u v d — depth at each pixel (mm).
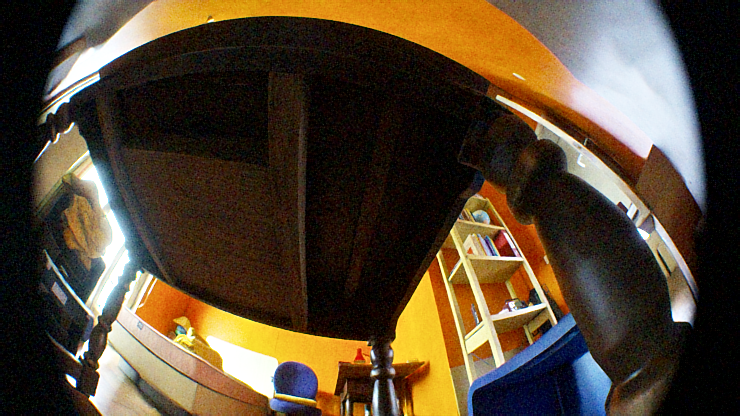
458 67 276
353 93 304
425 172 391
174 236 328
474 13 307
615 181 417
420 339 1468
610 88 93
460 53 918
